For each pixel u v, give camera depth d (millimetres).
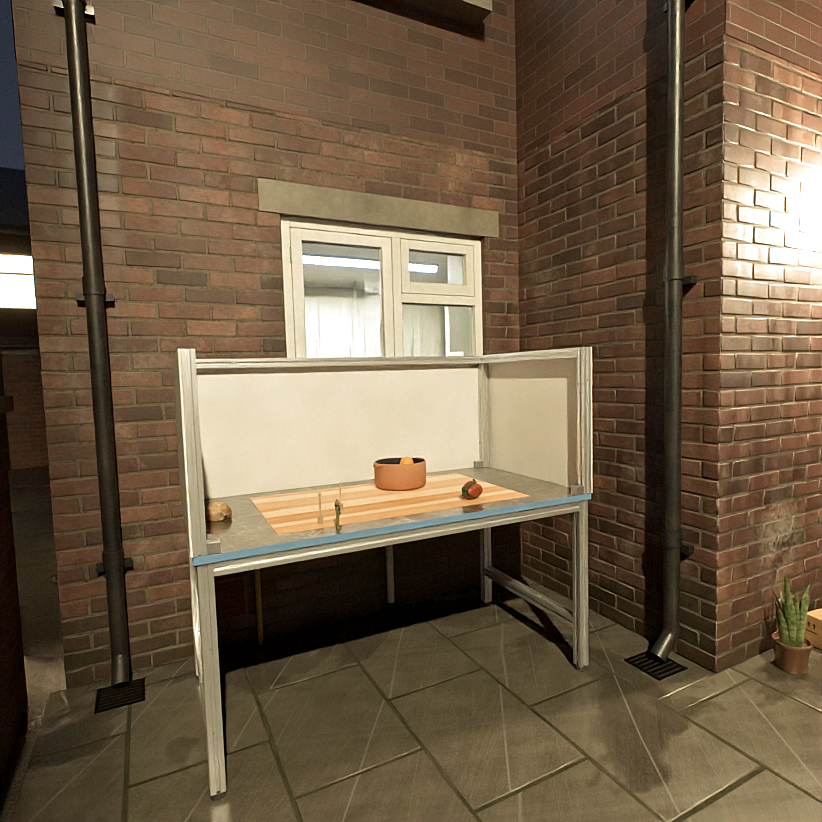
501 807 1565
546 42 2877
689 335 2230
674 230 2176
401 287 2900
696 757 1741
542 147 2955
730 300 2124
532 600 2525
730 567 2218
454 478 2593
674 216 2172
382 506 2077
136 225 2267
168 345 2347
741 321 2164
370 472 2631
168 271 2333
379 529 1795
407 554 2956
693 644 2299
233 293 2464
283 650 2505
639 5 2349
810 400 2437
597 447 2722
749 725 1888
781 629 2235
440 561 3057
